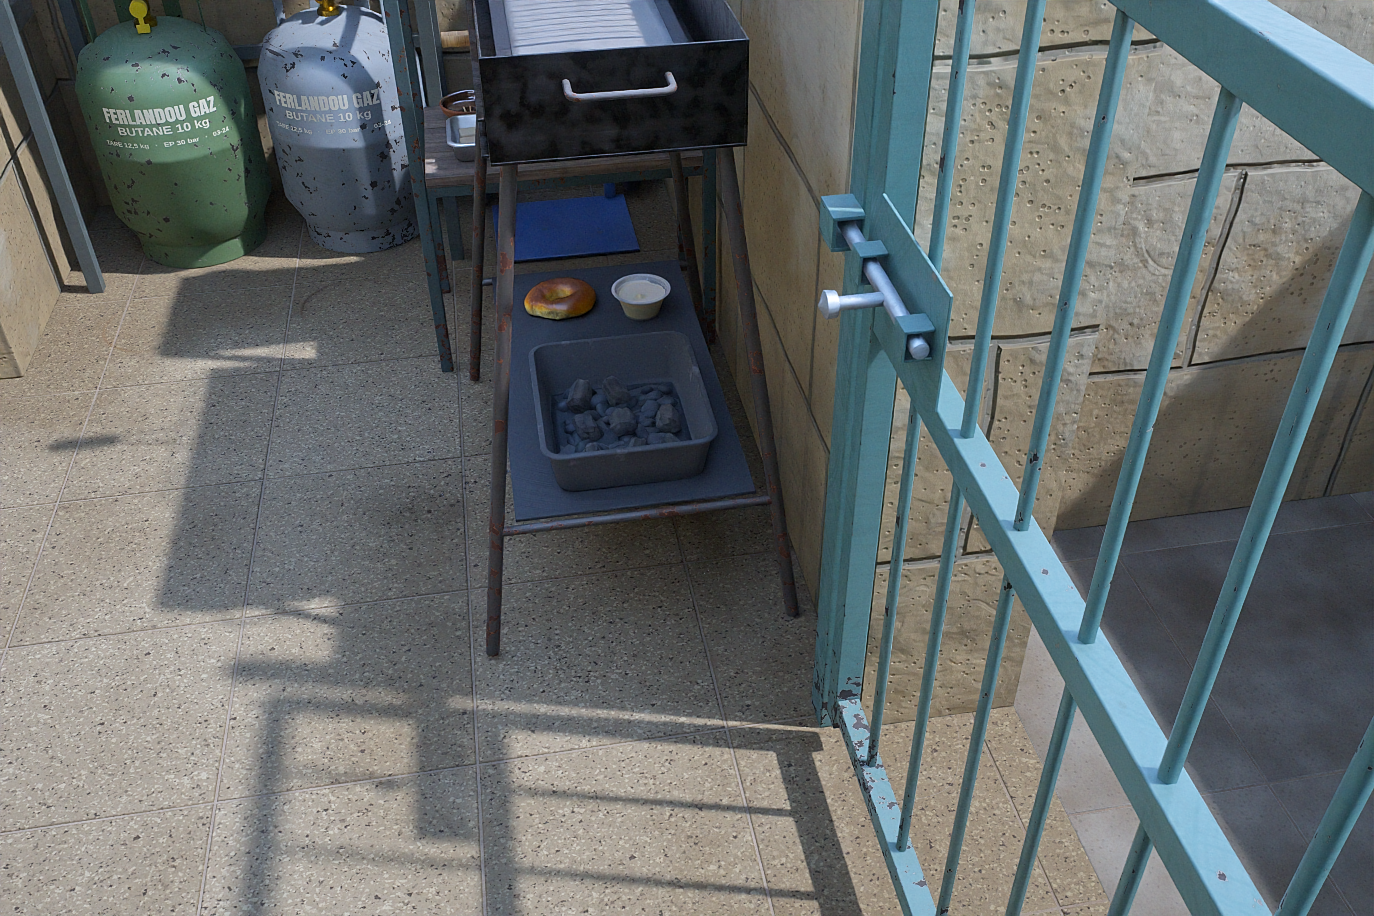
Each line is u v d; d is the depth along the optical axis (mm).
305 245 2507
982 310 875
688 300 1915
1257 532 575
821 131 1377
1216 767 1472
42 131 2163
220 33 2334
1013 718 1533
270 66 2268
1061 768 1473
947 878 1115
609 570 1748
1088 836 1399
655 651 1626
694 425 1633
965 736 1511
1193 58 566
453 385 2111
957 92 885
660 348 1721
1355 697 1555
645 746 1504
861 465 1215
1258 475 1809
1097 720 746
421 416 2041
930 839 1397
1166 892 1342
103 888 1356
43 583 1736
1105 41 1026
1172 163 1461
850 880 1357
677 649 1628
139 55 2199
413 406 2064
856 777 1377
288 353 2194
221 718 1543
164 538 1809
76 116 2532
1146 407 663
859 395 1179
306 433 2007
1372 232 480
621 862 1377
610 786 1458
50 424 2032
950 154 914
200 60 2233
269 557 1775
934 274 931
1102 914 1322
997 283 860
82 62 2225
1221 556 1761
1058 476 1321
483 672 1599
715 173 2003
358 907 1336
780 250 1648
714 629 1656
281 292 2361
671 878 1361
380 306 2317
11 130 2212
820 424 1538
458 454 1960
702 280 2334
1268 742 1500
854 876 1361
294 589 1723
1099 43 1027
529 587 1722
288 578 1740
